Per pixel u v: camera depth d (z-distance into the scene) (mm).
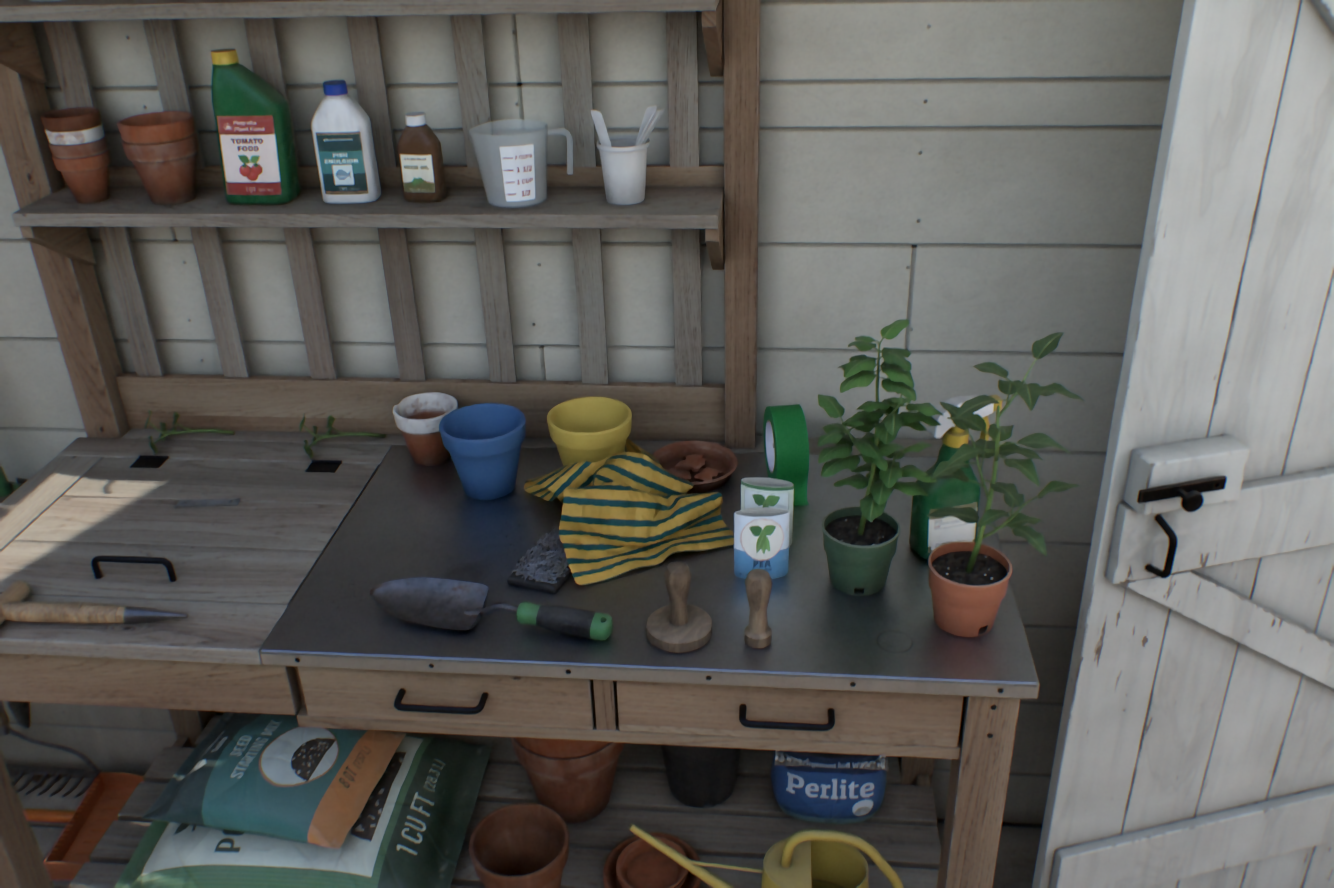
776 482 1616
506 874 1893
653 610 1520
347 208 1685
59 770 2404
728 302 1788
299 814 1878
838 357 1890
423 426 1828
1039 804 2296
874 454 1444
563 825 1829
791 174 1757
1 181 1894
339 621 1519
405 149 1669
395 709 1527
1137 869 1881
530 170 1640
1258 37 1276
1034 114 1680
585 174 1744
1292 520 1603
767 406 1780
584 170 1741
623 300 1881
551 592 1559
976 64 1656
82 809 2389
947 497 1562
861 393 1916
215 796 1907
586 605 1534
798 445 1722
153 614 1512
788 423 1730
